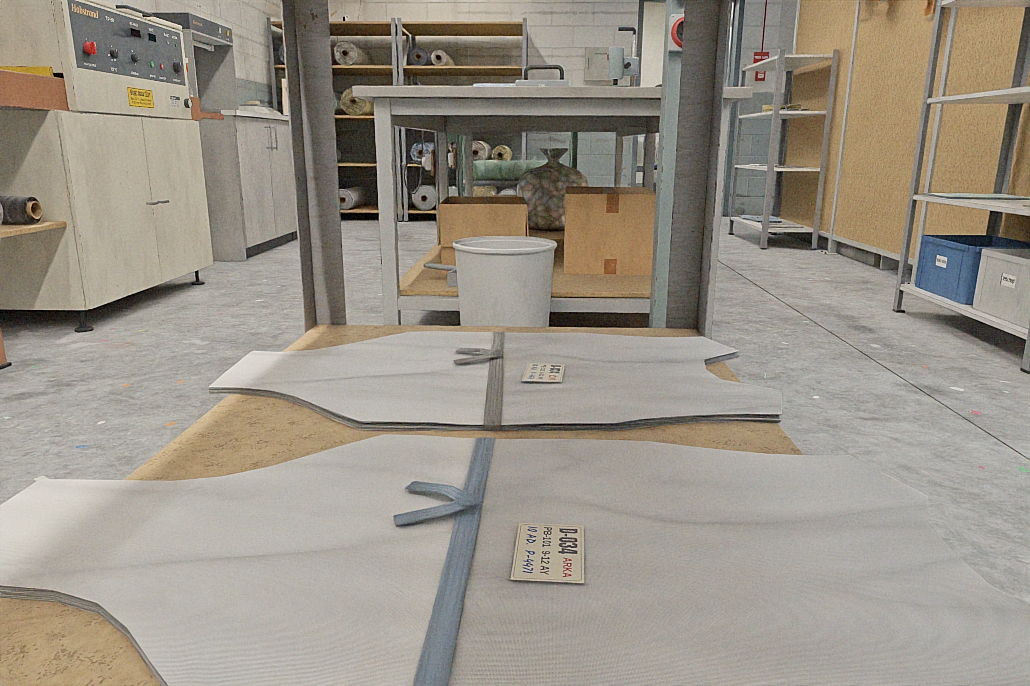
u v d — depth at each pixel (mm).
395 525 367
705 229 760
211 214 4402
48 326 2856
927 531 364
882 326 2928
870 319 3046
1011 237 3036
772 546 349
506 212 2725
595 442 471
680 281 781
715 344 704
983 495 1509
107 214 2821
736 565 333
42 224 2534
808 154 5329
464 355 665
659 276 2140
